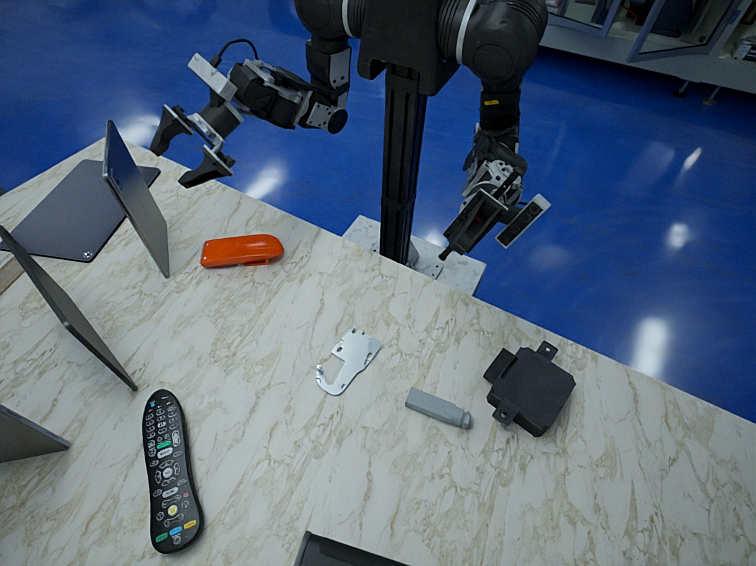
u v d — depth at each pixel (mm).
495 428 615
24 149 2383
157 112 2637
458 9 599
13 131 2491
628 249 1947
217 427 612
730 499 560
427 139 2483
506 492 562
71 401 635
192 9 3663
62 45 3201
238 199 920
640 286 1813
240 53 3153
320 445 597
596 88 2871
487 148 686
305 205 2116
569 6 2879
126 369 668
